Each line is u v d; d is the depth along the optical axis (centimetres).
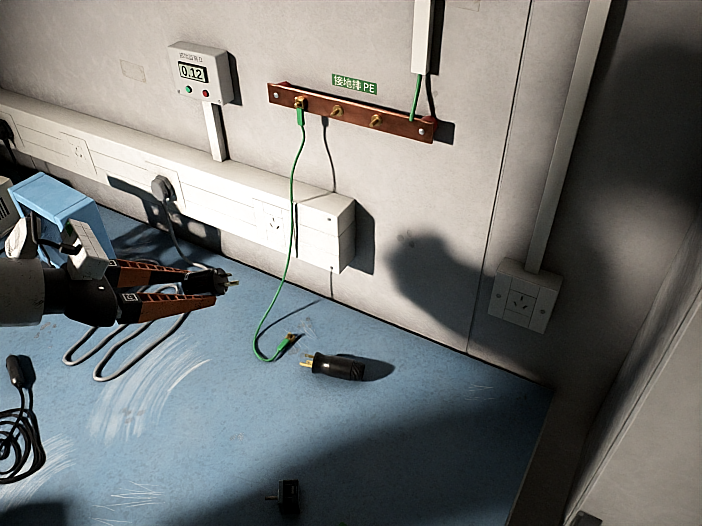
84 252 57.3
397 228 87.1
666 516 61.6
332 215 84.8
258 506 75.2
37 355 95.4
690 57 53.1
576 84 58.9
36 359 94.8
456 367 92.6
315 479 78.1
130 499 75.9
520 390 88.9
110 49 96.6
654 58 54.9
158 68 93.2
